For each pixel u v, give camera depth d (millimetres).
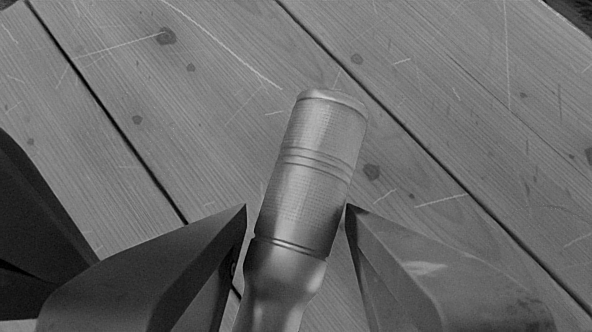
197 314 111
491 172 298
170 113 323
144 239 289
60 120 324
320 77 330
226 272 121
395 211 291
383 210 291
